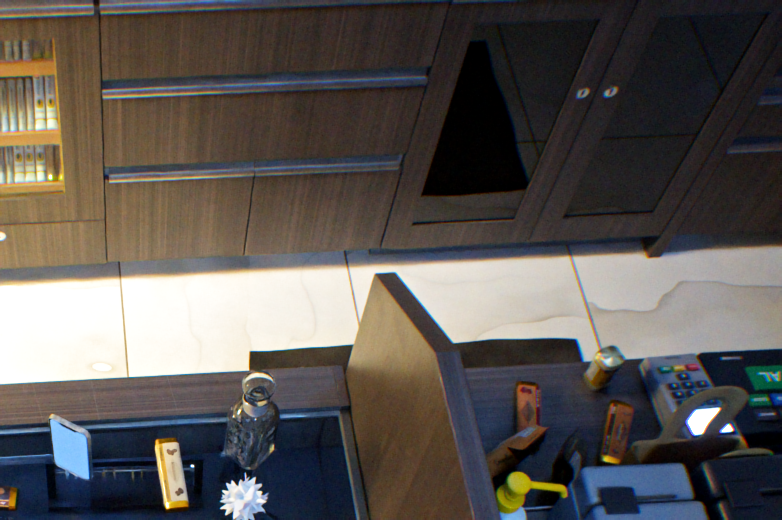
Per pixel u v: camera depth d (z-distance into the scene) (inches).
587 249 123.30
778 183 113.88
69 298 119.06
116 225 111.86
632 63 98.81
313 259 122.04
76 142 101.92
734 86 102.06
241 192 109.14
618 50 97.43
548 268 121.97
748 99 103.57
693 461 60.69
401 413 57.53
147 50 93.65
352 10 91.74
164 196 108.82
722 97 103.11
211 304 118.98
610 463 66.63
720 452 60.13
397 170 108.14
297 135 103.22
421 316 55.42
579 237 118.89
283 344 116.71
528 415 67.97
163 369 115.01
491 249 123.09
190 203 109.94
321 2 90.63
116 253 115.51
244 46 94.05
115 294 119.40
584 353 116.78
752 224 119.18
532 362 115.95
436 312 118.96
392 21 92.98
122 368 114.99
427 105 101.25
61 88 96.43
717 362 69.72
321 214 112.74
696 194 114.39
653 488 51.81
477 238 117.77
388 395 59.83
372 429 63.66
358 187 109.77
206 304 118.97
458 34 94.65
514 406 69.10
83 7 89.46
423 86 99.29
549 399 69.38
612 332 118.10
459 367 51.08
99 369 114.89
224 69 95.99
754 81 101.76
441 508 51.80
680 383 68.17
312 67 96.52
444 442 50.79
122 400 68.39
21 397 68.38
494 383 69.87
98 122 100.06
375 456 63.34
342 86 98.34
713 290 120.92
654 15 94.47
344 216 113.25
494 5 92.37
